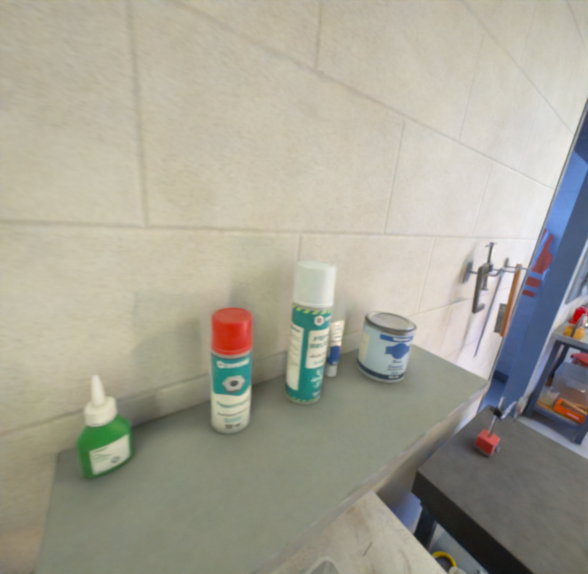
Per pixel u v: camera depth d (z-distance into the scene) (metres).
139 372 0.302
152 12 0.223
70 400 0.270
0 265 0.213
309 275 0.321
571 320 2.365
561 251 1.895
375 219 0.465
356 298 0.498
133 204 0.253
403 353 0.428
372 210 0.454
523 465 0.874
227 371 0.289
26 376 0.243
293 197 0.355
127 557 0.199
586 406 2.211
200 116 0.265
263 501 0.246
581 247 1.812
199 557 0.203
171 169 0.263
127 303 0.275
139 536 0.212
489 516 0.711
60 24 0.195
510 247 0.929
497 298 1.011
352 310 0.502
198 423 0.326
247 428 0.325
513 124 0.670
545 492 0.790
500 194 0.748
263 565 0.202
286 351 0.430
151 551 0.204
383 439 0.326
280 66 0.296
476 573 1.083
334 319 0.478
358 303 0.507
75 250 0.238
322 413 0.360
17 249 0.216
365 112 0.384
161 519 0.225
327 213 0.397
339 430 0.334
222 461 0.280
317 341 0.346
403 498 1.045
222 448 0.295
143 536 0.213
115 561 0.197
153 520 0.224
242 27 0.264
